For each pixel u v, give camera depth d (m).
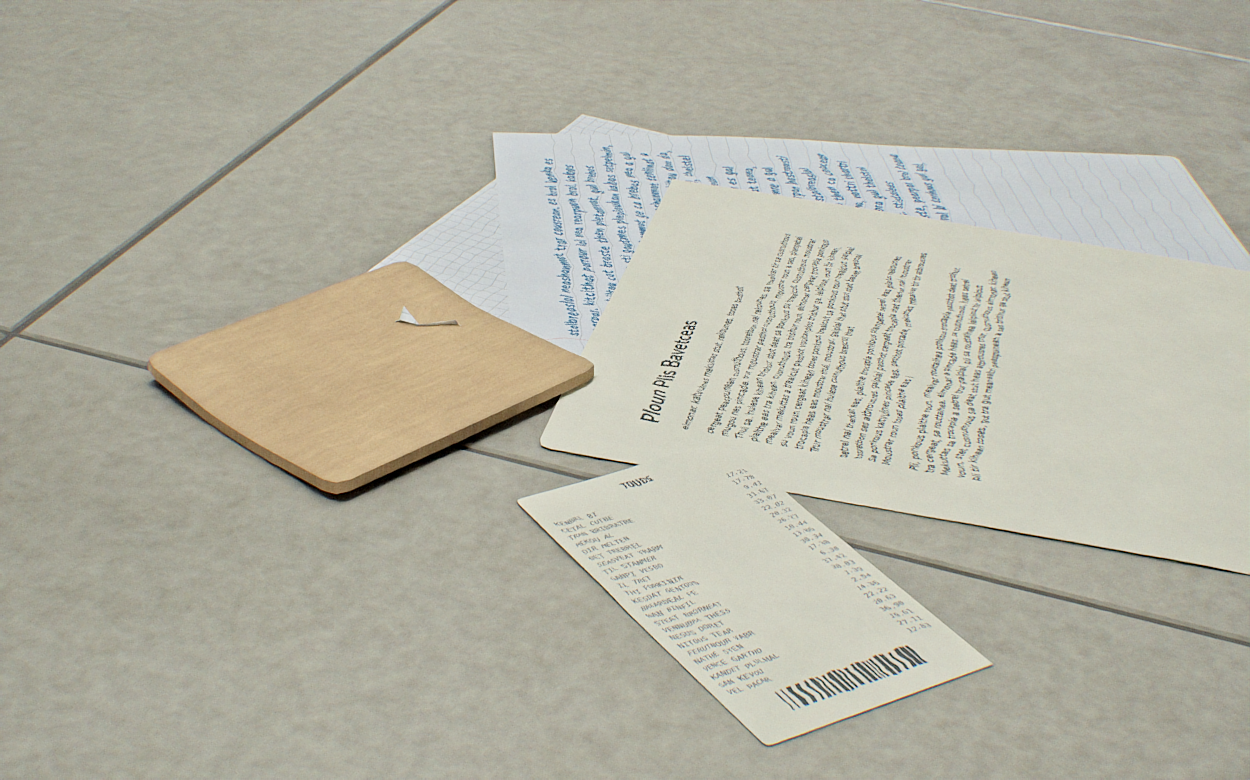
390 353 0.754
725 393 0.750
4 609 0.621
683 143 0.933
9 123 0.913
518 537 0.670
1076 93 1.022
